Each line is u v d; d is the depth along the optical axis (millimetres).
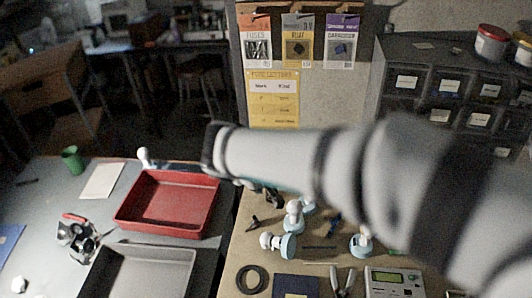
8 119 2644
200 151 2554
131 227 1004
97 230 1040
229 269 858
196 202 1094
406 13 663
